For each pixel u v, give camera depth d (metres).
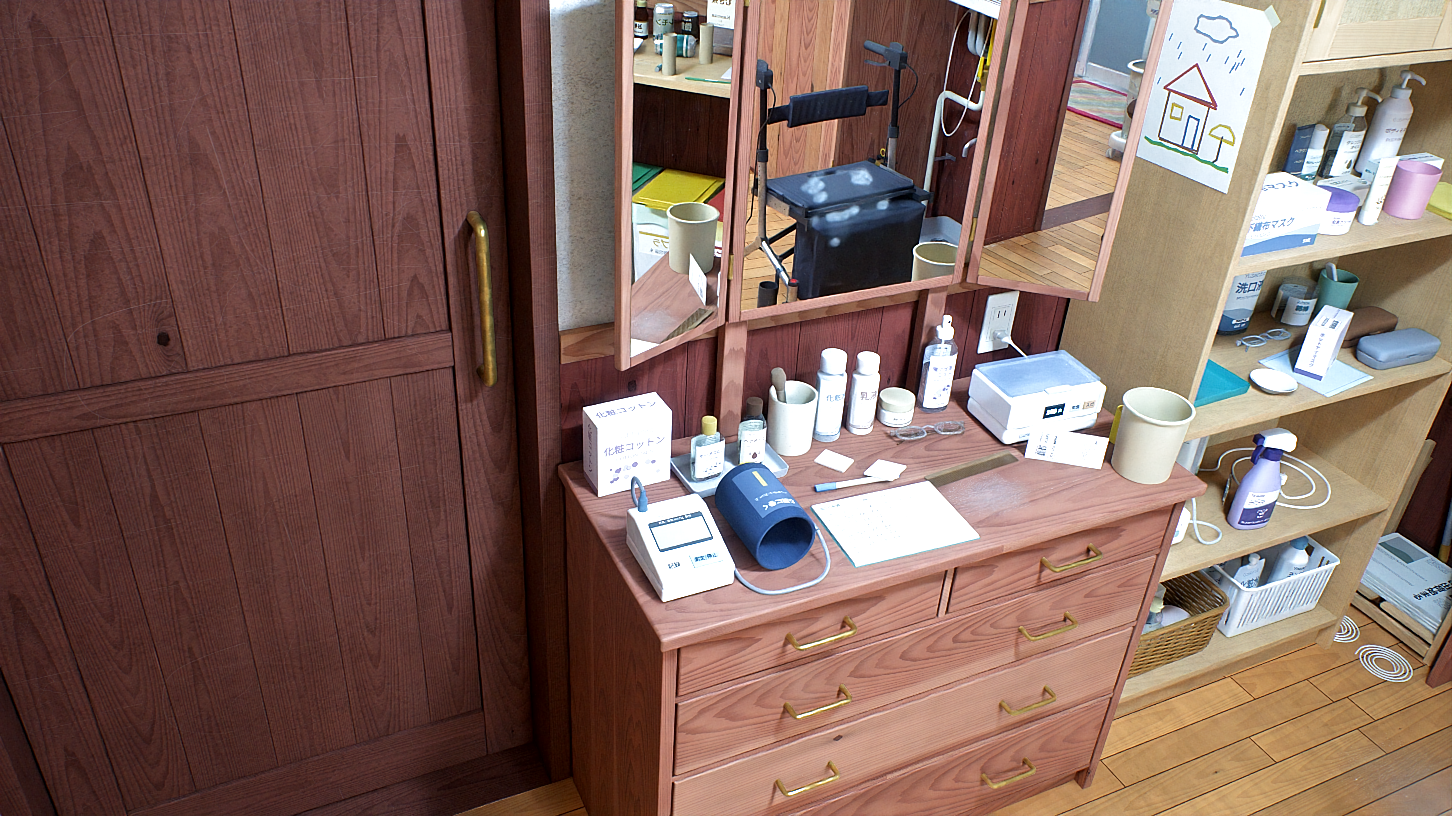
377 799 2.180
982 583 1.784
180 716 1.921
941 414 2.020
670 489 1.790
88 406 1.583
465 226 1.685
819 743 1.814
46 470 1.612
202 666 1.889
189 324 1.594
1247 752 2.390
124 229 1.495
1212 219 1.817
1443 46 1.758
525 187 1.589
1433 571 2.773
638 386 1.840
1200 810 2.256
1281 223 1.845
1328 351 2.136
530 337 1.722
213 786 2.027
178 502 1.723
